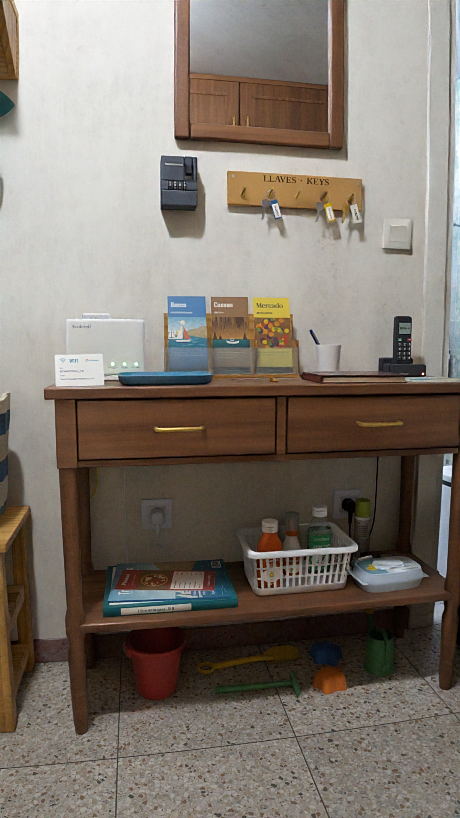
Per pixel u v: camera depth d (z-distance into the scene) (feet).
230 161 4.635
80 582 3.804
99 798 3.330
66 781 3.462
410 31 4.772
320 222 4.832
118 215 4.528
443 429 4.094
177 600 4.054
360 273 4.950
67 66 4.318
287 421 3.893
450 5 4.795
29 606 4.651
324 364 4.700
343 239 4.886
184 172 4.412
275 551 4.197
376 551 5.192
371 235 4.927
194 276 4.695
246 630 5.123
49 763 3.617
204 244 4.678
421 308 5.092
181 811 3.242
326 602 4.168
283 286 4.840
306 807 3.271
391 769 3.572
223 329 4.667
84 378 3.732
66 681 4.557
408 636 5.286
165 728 3.998
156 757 3.699
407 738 3.869
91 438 3.648
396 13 4.731
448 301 5.118
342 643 5.179
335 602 4.167
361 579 4.366
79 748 3.770
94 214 4.493
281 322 4.761
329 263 4.889
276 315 4.762
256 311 4.738
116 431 3.671
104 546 4.828
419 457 5.216
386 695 4.377
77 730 3.905
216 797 3.354
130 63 4.400
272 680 4.604
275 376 4.617
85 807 3.256
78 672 3.833
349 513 5.068
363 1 4.668
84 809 3.240
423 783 3.440
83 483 4.537
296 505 5.099
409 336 4.793
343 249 4.896
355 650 5.054
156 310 4.673
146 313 4.661
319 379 3.962
